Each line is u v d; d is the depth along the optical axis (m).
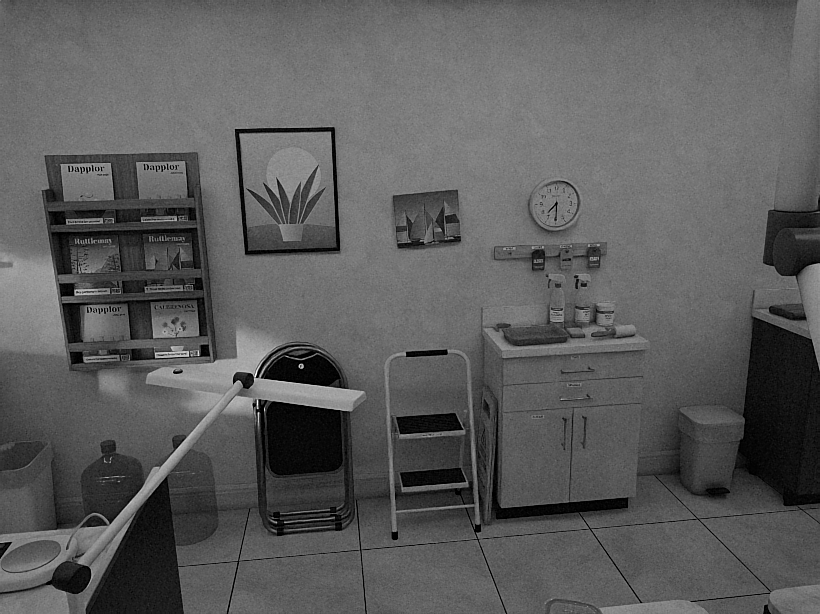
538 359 2.881
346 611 2.529
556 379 2.915
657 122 3.075
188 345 2.954
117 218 2.863
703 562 2.779
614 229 3.174
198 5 2.716
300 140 2.888
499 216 3.088
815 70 0.826
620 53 2.978
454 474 3.081
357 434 3.261
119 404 3.075
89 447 3.106
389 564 2.808
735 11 2.997
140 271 2.850
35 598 1.277
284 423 3.024
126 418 3.095
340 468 3.076
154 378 1.128
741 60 3.055
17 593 1.293
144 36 2.718
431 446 3.327
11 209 2.813
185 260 2.917
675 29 2.983
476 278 3.146
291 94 2.844
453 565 2.793
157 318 2.972
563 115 3.012
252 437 3.196
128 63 2.735
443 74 2.903
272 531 3.022
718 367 3.425
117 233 2.877
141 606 1.279
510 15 2.879
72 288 2.909
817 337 0.804
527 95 2.971
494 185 3.050
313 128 2.873
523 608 2.526
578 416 2.972
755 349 3.360
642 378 2.967
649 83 3.027
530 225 3.117
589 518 3.123
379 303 3.115
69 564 0.767
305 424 3.037
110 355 2.961
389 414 3.011
